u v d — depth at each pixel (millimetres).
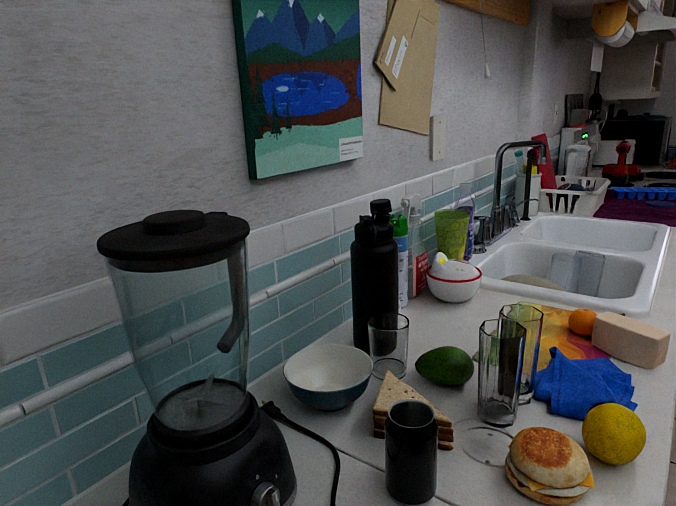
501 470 646
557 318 1072
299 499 613
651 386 814
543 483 578
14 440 556
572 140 2474
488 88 1622
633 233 1744
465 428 731
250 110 758
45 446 587
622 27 1962
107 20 580
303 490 627
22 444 564
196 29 681
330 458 681
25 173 533
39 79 530
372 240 868
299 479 645
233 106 755
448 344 981
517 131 1946
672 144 3595
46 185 552
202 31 689
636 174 2610
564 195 1927
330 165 979
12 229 531
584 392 758
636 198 2197
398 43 1096
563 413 742
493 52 1611
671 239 1598
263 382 874
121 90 607
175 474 497
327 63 892
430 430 568
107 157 605
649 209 1946
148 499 514
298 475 652
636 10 2086
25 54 516
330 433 732
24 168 531
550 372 814
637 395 792
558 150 2539
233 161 771
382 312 908
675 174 2742
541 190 1951
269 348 897
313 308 990
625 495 598
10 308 539
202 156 721
